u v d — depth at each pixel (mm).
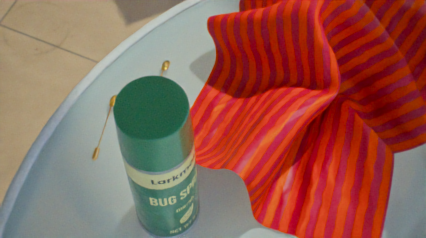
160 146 479
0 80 1571
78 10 1668
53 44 1619
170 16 740
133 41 725
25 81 1569
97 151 658
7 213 631
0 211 633
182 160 510
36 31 1638
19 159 1472
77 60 1596
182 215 586
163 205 558
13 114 1527
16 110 1532
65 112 683
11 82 1568
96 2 1680
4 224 627
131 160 504
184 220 597
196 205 604
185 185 546
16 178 648
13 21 1653
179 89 492
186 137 495
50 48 1614
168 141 478
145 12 1663
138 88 493
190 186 558
